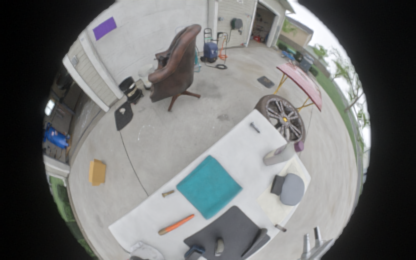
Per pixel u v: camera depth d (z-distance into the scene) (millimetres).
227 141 439
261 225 294
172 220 311
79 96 2186
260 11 1683
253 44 3069
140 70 1225
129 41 844
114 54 827
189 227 302
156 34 1093
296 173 375
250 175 384
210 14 1088
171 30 1192
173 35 1338
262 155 416
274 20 1707
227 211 329
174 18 928
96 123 1350
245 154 418
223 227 301
